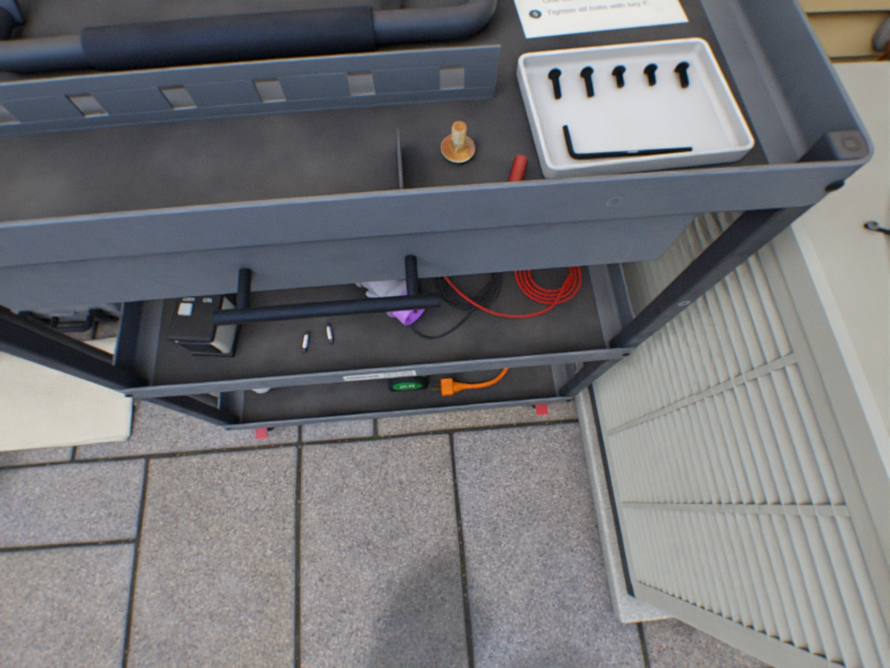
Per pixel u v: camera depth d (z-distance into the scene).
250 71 0.308
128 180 0.323
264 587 0.946
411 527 0.985
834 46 0.922
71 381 1.070
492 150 0.331
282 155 0.330
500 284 0.701
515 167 0.315
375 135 0.336
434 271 0.379
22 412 1.053
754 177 0.281
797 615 0.458
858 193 0.425
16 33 0.376
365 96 0.336
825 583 0.416
